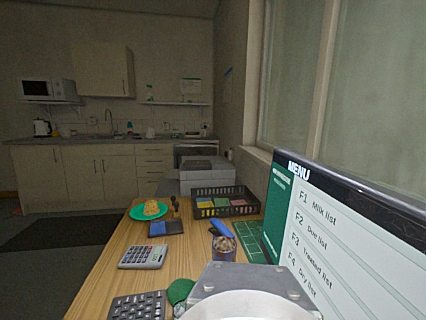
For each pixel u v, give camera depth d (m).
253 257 0.686
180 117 2.880
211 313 0.060
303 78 2.013
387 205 0.204
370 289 0.216
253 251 0.715
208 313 0.061
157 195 1.254
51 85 2.221
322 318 0.082
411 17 2.037
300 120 2.117
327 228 0.293
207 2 2.246
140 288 0.561
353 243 0.244
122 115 2.752
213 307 0.064
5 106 2.513
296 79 2.004
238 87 1.532
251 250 0.720
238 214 0.954
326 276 0.288
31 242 1.833
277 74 1.963
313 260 0.321
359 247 0.234
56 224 2.128
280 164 0.474
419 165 2.514
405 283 0.182
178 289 0.550
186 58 2.707
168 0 2.219
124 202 2.507
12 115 2.548
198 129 2.957
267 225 0.532
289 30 1.882
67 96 2.326
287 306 0.065
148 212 0.947
